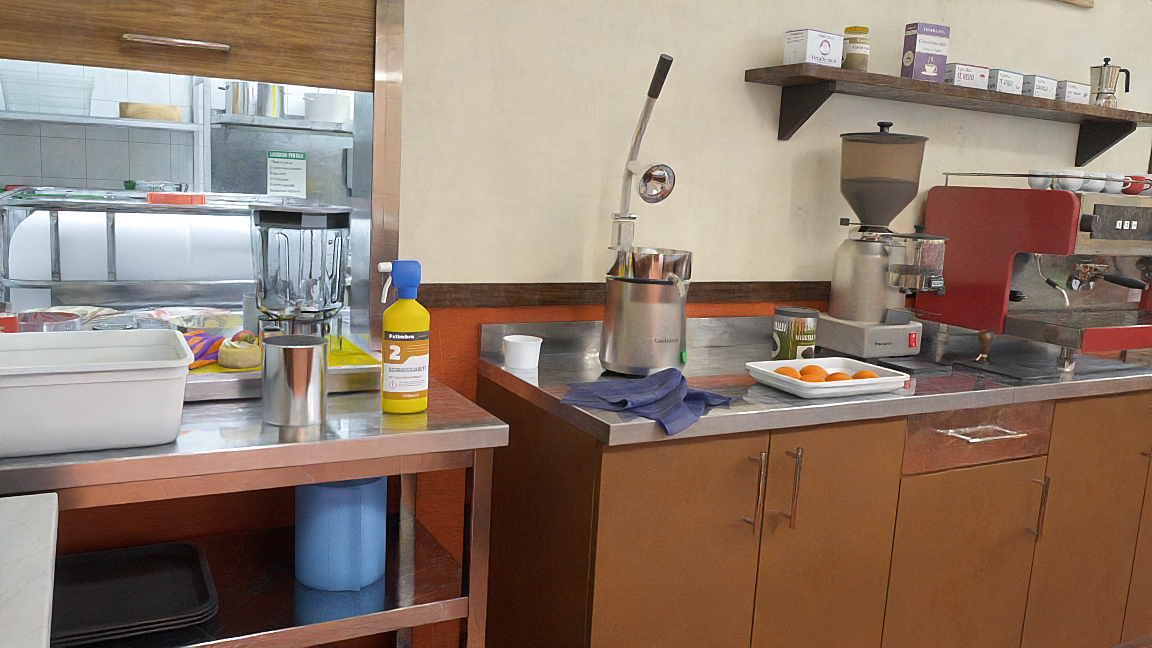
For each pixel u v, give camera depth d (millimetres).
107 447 1367
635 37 2194
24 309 2586
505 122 2073
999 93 2507
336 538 1653
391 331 1640
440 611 1656
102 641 1452
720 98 2339
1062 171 2394
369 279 1981
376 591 1679
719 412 1726
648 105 1991
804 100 2347
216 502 1909
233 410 1631
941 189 2639
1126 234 2392
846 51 2329
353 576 1668
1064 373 2323
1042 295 2590
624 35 2179
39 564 889
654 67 2233
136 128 4664
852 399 1897
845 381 1880
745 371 2129
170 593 1582
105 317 2334
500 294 2123
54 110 4511
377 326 1965
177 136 4792
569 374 1993
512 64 2058
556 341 2207
